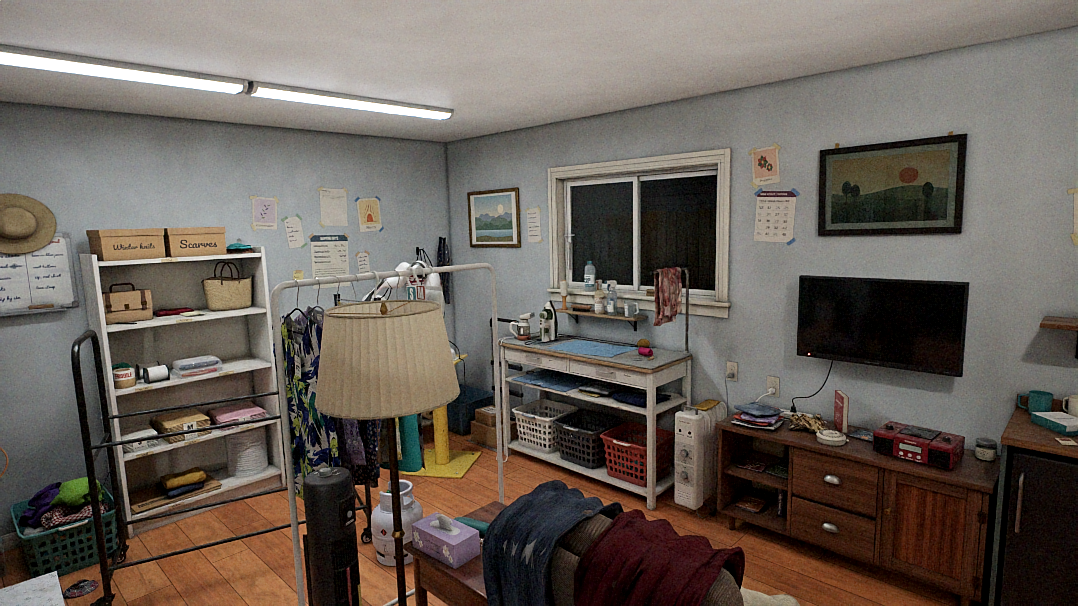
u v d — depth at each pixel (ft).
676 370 11.904
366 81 9.607
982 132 8.578
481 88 10.339
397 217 16.184
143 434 11.336
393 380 4.624
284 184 13.930
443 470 13.664
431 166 16.850
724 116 11.231
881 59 9.159
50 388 11.128
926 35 7.969
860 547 9.103
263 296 12.610
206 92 10.073
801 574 9.430
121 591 9.501
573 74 9.528
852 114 9.717
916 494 8.506
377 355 4.599
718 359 11.925
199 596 9.309
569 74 9.521
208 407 13.003
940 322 8.889
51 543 9.929
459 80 9.713
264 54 7.962
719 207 11.470
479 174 16.282
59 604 5.736
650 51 8.336
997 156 8.493
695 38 7.789
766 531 10.732
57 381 11.194
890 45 8.397
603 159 13.309
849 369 10.221
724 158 11.287
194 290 12.622
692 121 11.698
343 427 6.962
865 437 9.589
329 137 14.626
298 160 14.122
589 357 12.203
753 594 6.041
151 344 12.132
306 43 7.535
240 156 13.190
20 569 10.216
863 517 9.040
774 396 11.191
